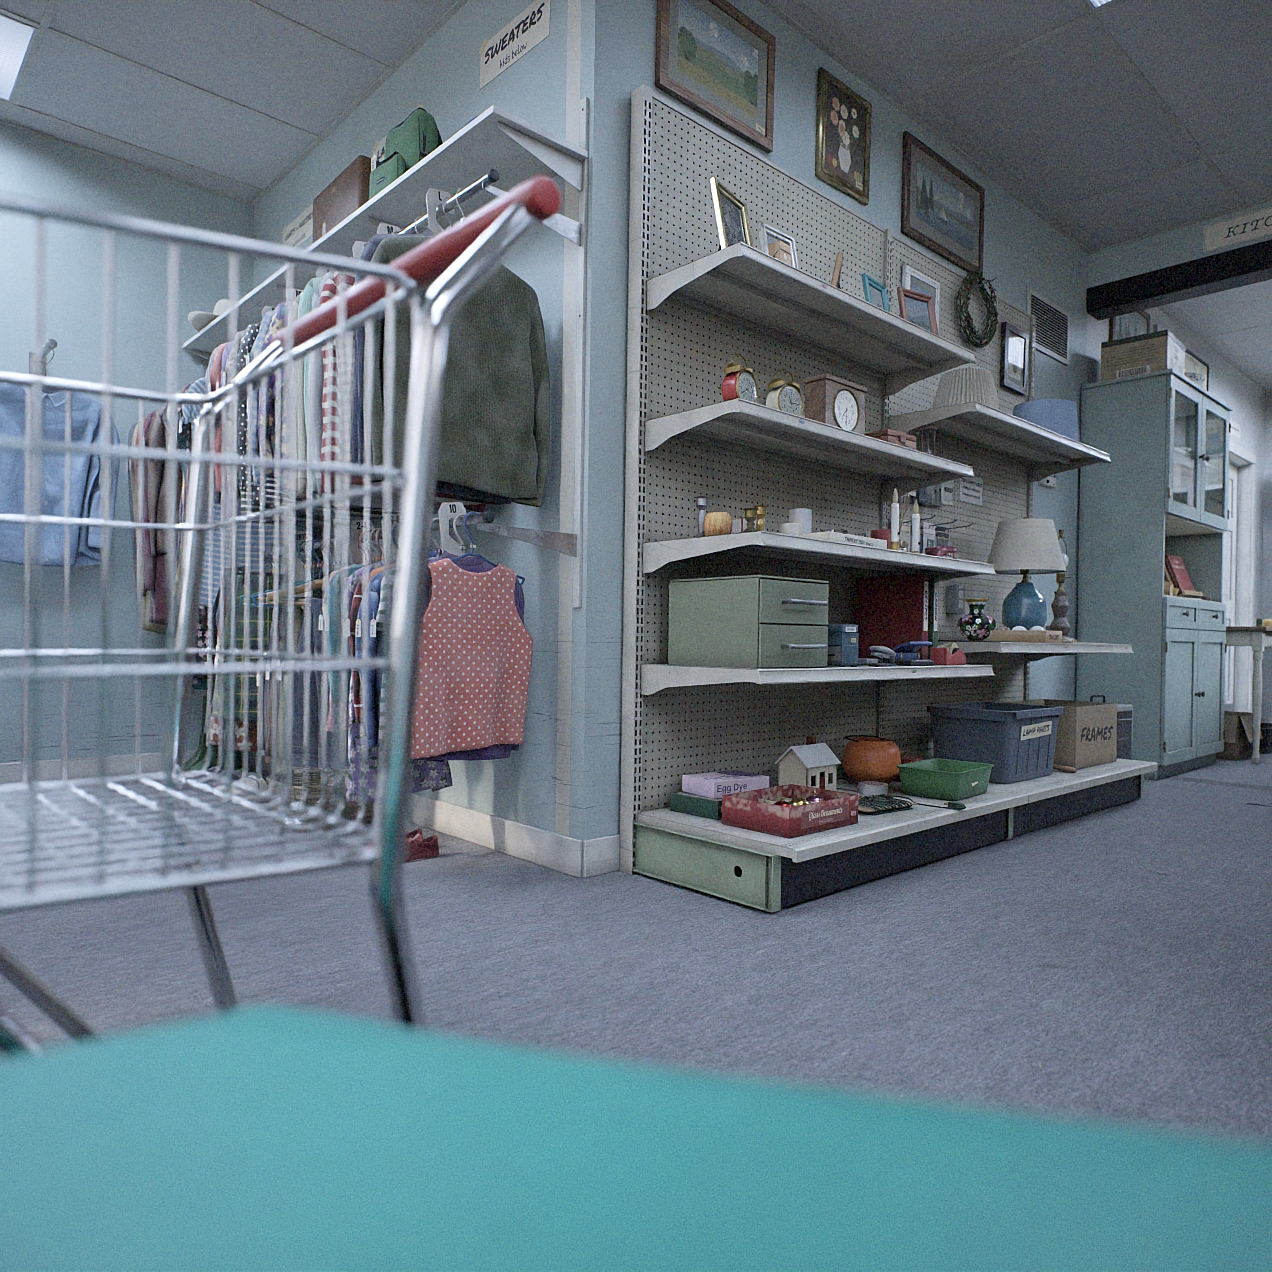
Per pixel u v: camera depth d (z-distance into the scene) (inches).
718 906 84.27
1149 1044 56.41
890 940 75.38
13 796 30.36
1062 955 72.37
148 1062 9.92
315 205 128.75
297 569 118.48
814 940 75.09
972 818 107.24
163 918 78.24
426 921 78.52
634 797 96.59
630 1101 8.41
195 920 36.60
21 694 142.96
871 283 111.75
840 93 121.75
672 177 98.41
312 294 95.78
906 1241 6.16
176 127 141.09
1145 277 172.87
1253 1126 46.92
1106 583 174.90
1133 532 171.39
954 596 139.09
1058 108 132.55
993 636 131.37
